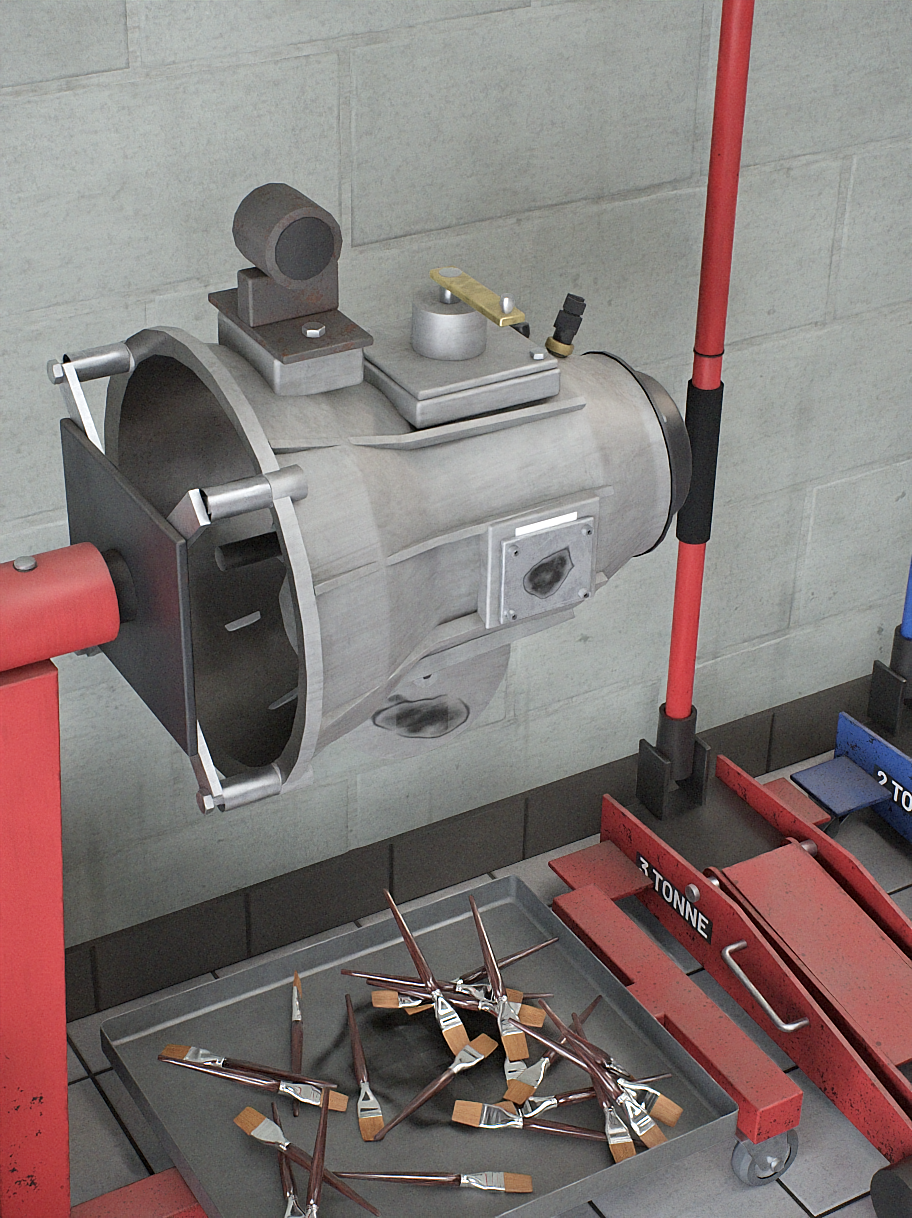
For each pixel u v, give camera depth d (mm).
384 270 2333
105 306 2182
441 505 1788
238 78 2140
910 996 2487
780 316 2665
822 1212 2364
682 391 2639
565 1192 2124
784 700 3006
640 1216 2353
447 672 1985
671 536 2744
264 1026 2357
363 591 1706
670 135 2447
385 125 2250
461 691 2005
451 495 1792
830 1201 2376
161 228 2172
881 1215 2337
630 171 2442
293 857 2665
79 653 1960
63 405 2208
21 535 2253
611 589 2733
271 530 1863
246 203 1711
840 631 3000
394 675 1782
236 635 1988
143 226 2161
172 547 1662
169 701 1762
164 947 2614
